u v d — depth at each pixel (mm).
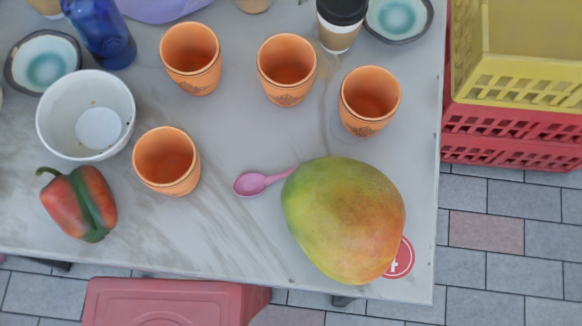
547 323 1388
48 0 725
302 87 678
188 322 939
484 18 983
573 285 1418
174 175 709
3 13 781
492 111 1162
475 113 1179
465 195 1485
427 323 1381
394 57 775
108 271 1400
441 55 778
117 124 724
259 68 668
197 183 712
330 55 774
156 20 779
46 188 633
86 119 725
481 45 971
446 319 1385
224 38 778
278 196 709
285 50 719
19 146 721
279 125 739
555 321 1390
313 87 758
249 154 726
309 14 793
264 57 704
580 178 1507
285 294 1393
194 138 731
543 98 1143
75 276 1394
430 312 1389
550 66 967
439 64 774
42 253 680
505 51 1174
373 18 778
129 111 715
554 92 1066
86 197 638
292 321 1374
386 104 721
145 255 682
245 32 781
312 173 619
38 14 782
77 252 681
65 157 656
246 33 781
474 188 1491
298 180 623
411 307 1391
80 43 770
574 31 1194
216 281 963
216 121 739
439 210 1470
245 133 735
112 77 692
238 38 778
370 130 687
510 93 1144
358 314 1384
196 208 702
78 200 632
